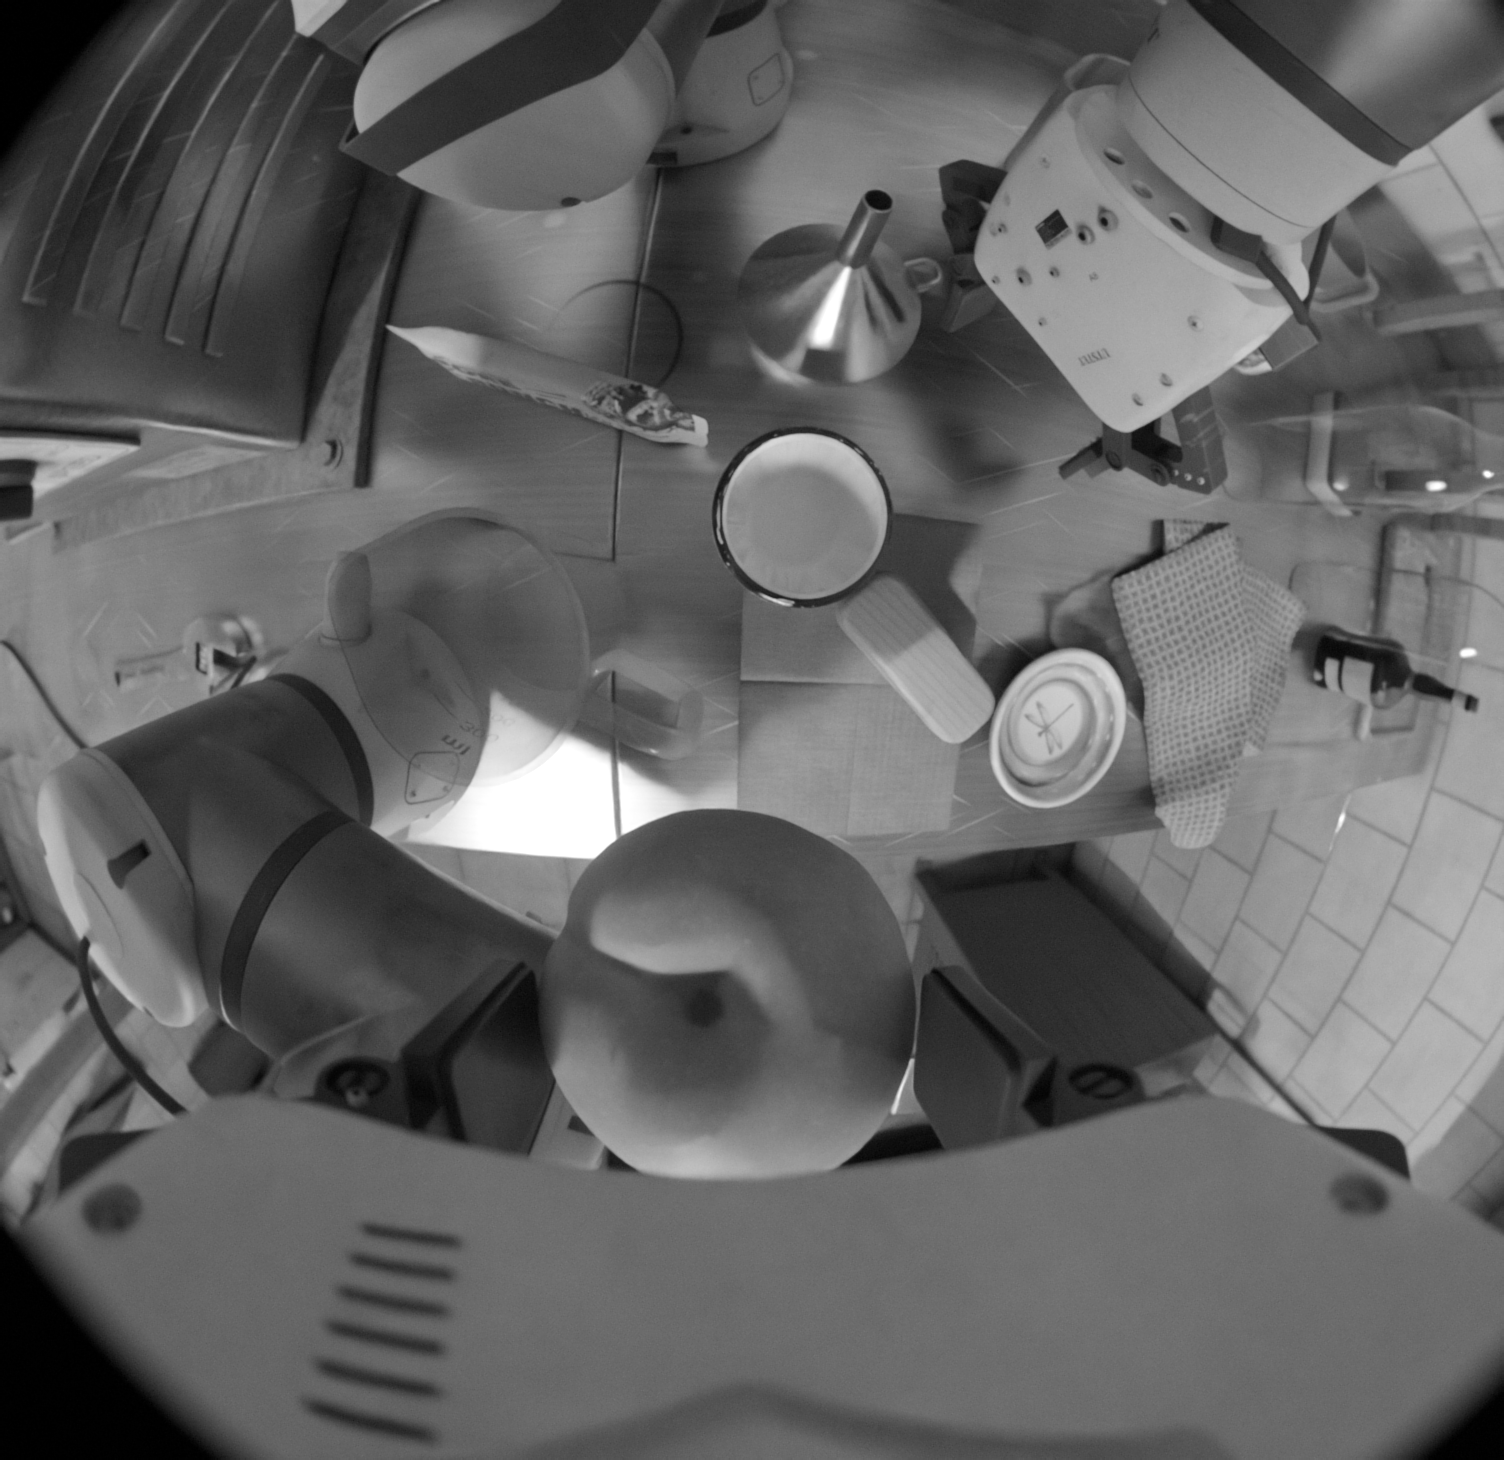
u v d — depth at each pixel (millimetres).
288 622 221
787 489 254
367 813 176
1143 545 301
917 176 223
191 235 62
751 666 274
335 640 184
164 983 59
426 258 189
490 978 74
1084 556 296
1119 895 1230
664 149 185
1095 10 146
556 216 199
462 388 216
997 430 269
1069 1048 766
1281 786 387
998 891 1281
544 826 279
